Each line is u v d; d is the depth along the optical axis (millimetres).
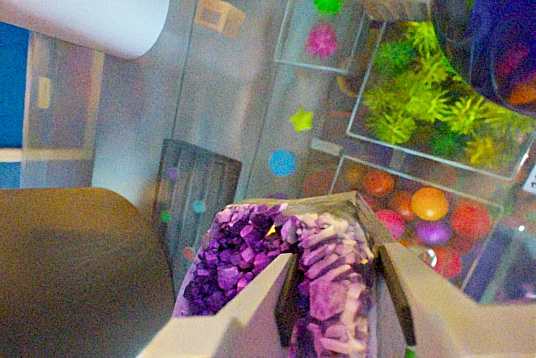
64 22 155
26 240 139
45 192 184
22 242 137
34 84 292
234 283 126
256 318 56
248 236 126
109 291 159
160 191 380
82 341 141
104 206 196
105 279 159
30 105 296
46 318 129
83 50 291
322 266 79
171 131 436
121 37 179
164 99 406
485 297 763
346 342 69
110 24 168
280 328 67
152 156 422
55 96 284
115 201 209
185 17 389
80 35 167
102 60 317
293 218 96
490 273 758
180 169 358
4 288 121
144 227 204
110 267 165
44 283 134
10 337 116
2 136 1748
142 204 436
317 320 77
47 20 150
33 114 300
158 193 387
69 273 145
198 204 338
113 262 168
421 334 53
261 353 55
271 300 67
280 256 95
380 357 75
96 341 147
